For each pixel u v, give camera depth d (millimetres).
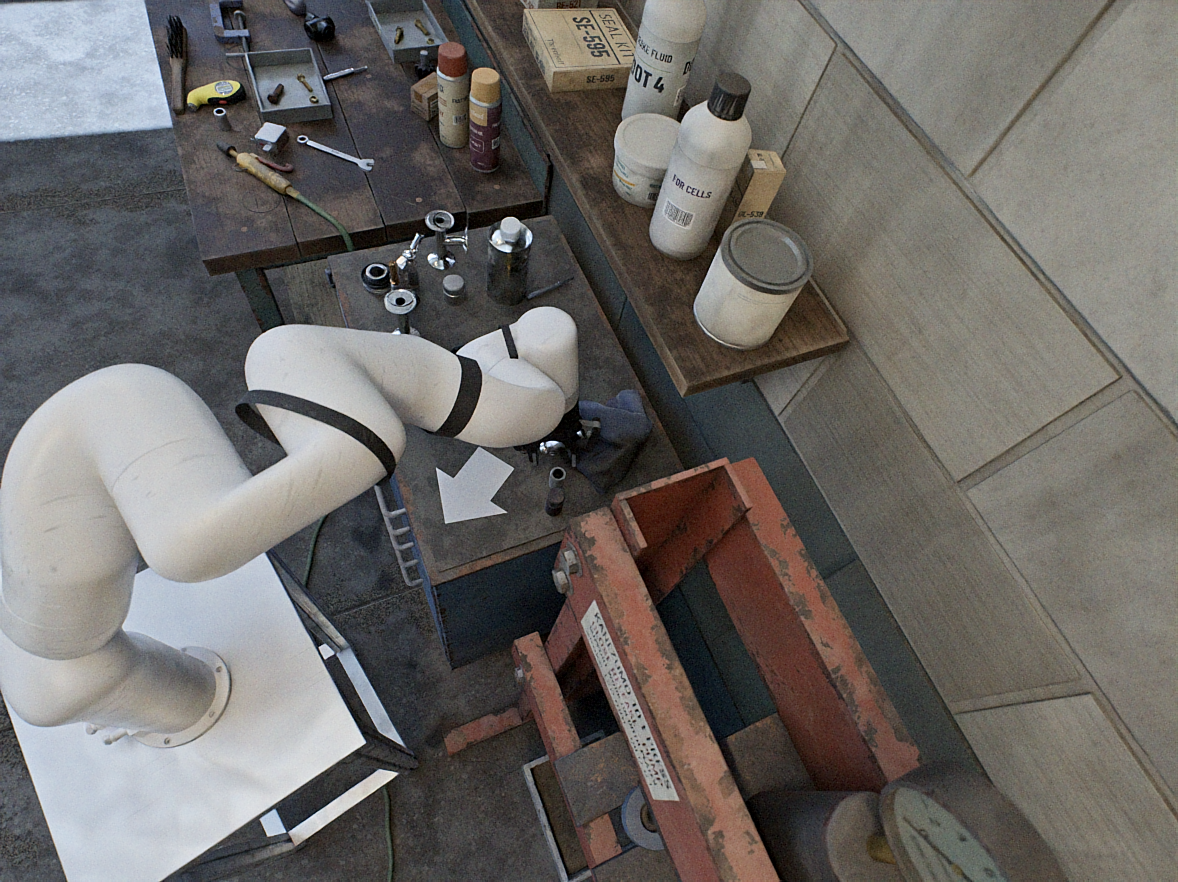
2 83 2506
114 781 795
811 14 644
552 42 821
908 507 714
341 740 856
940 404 633
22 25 2667
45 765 791
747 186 660
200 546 431
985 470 612
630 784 924
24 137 2403
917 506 702
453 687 1779
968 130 526
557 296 1253
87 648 547
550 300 1246
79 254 2212
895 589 771
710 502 568
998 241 532
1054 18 449
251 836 1550
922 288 613
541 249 1302
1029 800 670
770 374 877
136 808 786
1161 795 542
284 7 1595
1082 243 473
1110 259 460
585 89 832
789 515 932
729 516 543
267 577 935
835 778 519
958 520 655
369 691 1613
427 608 1864
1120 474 497
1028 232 507
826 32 633
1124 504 501
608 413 1070
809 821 423
